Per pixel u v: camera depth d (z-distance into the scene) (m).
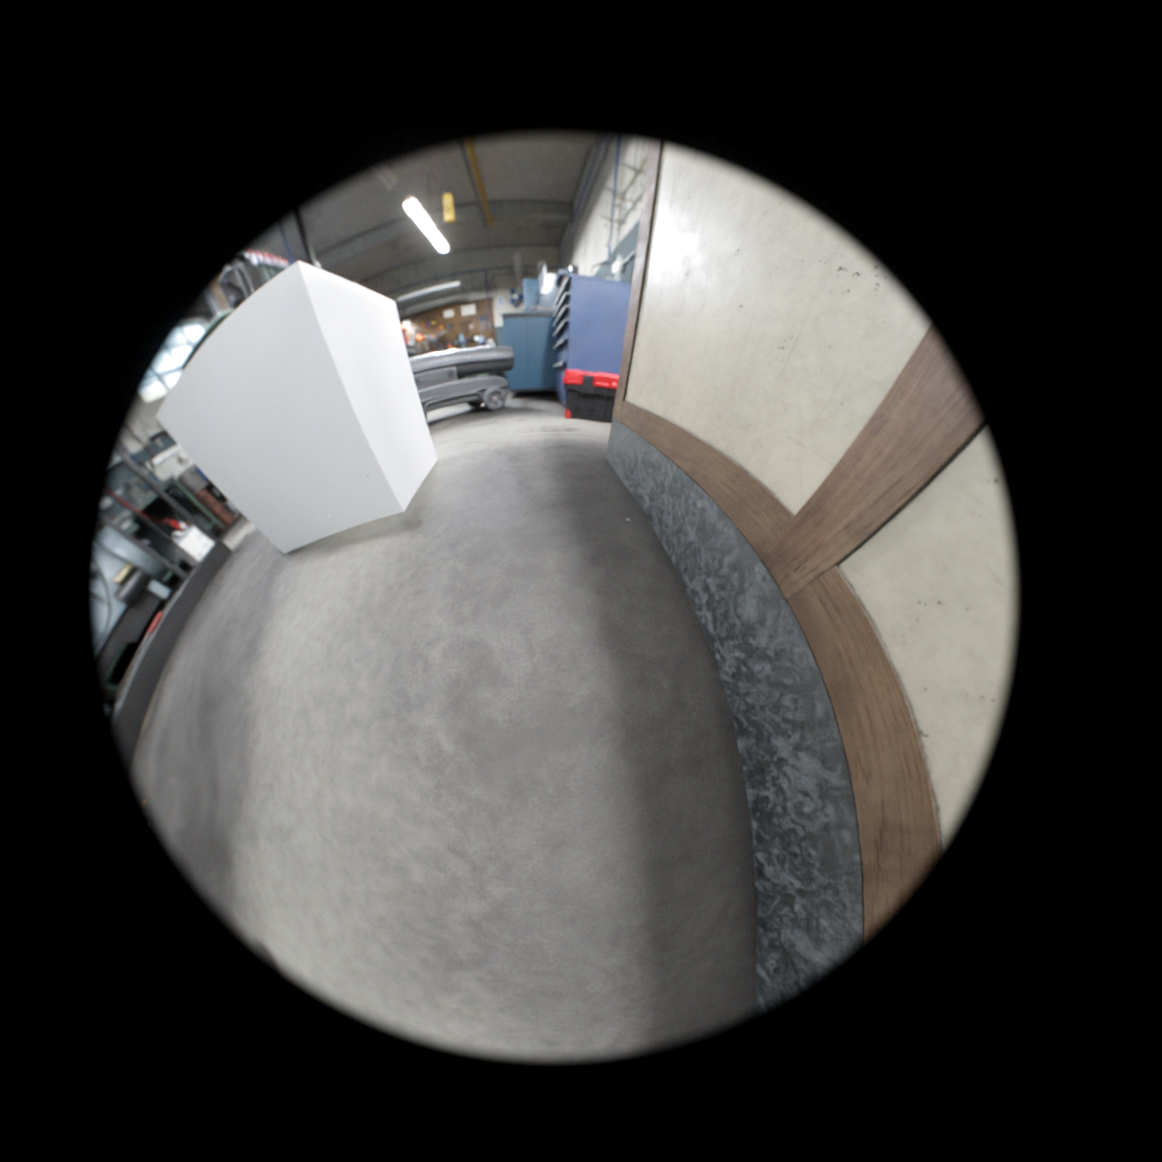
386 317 0.159
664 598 0.296
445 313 1.792
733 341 0.093
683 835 0.124
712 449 0.192
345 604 0.274
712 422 0.179
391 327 0.187
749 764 0.149
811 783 0.070
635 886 0.095
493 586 0.301
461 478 0.495
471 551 0.339
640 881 0.098
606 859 0.118
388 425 0.304
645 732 0.198
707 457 0.205
